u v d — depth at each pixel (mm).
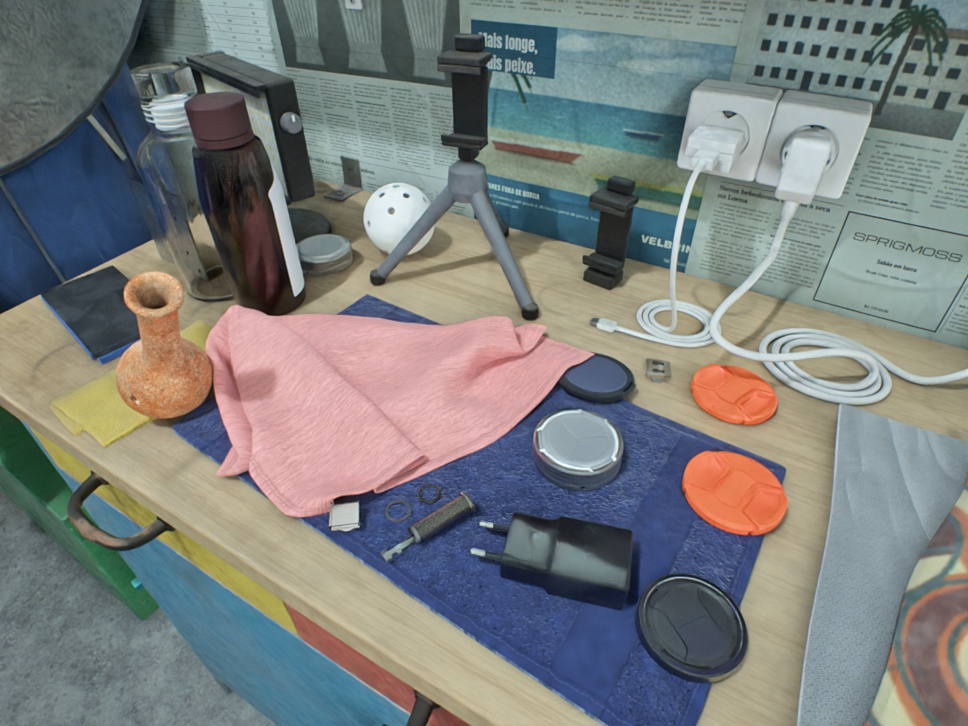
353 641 314
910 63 402
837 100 430
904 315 499
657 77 496
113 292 550
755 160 458
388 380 438
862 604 305
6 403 457
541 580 309
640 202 568
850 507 354
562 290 561
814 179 418
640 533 345
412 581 323
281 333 453
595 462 363
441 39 579
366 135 697
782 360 419
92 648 1076
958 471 373
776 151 446
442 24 569
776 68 447
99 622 1115
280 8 655
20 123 580
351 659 418
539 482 376
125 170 808
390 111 661
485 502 364
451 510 343
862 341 495
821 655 284
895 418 423
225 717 986
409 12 579
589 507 360
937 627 288
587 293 556
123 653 1069
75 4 588
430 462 388
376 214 568
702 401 429
